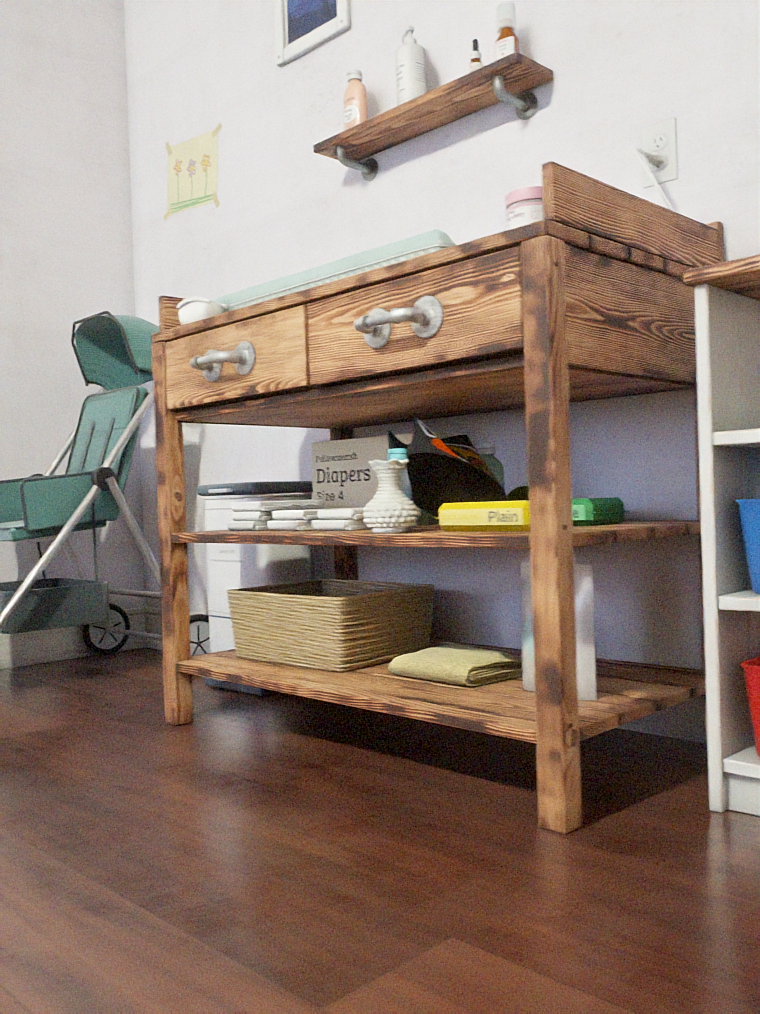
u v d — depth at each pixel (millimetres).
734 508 1383
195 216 2852
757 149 1609
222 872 1185
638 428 1790
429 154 2154
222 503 2331
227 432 2768
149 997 888
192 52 2835
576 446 1893
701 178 1683
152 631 3088
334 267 1731
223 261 2754
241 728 1945
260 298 1891
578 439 1889
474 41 1950
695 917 1017
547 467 1275
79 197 2989
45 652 2871
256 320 1740
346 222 2365
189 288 2889
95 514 2487
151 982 916
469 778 1547
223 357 1730
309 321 1630
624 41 1785
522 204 1335
